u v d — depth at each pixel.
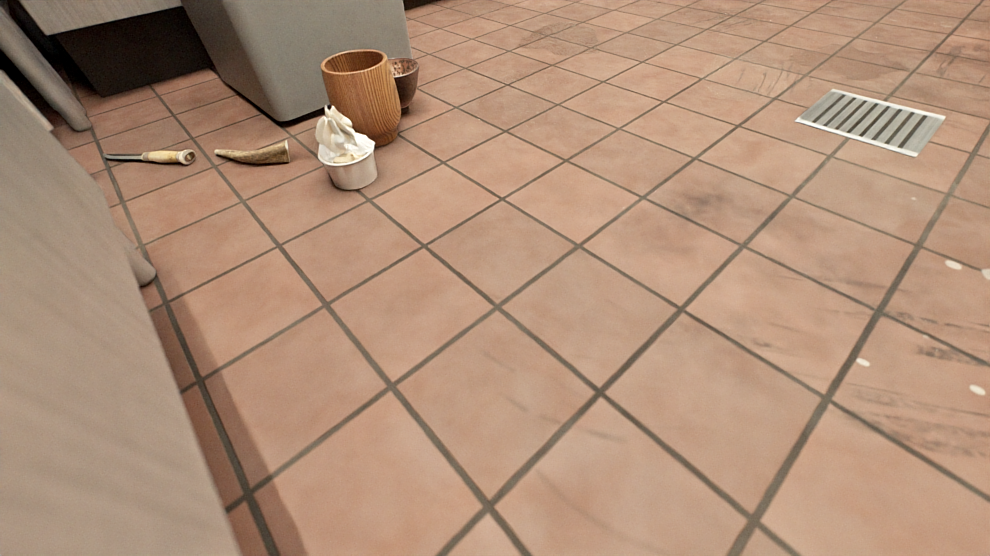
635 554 0.305
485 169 0.673
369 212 0.610
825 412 0.370
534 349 0.432
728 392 0.388
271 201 0.644
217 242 0.582
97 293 0.232
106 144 0.809
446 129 0.774
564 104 0.818
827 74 0.845
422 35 1.162
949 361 0.397
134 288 0.300
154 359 0.247
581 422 0.376
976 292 0.451
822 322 0.435
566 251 0.530
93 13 0.846
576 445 0.362
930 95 0.760
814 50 0.934
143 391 0.206
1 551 0.091
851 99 0.765
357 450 0.370
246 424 0.392
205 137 0.806
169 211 0.641
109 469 0.143
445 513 0.331
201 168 0.725
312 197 0.645
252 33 0.685
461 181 0.653
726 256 0.509
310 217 0.610
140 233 0.606
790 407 0.375
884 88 0.789
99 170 0.740
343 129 0.594
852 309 0.444
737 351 0.417
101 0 0.843
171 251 0.574
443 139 0.748
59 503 0.114
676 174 0.634
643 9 1.214
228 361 0.443
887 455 0.342
